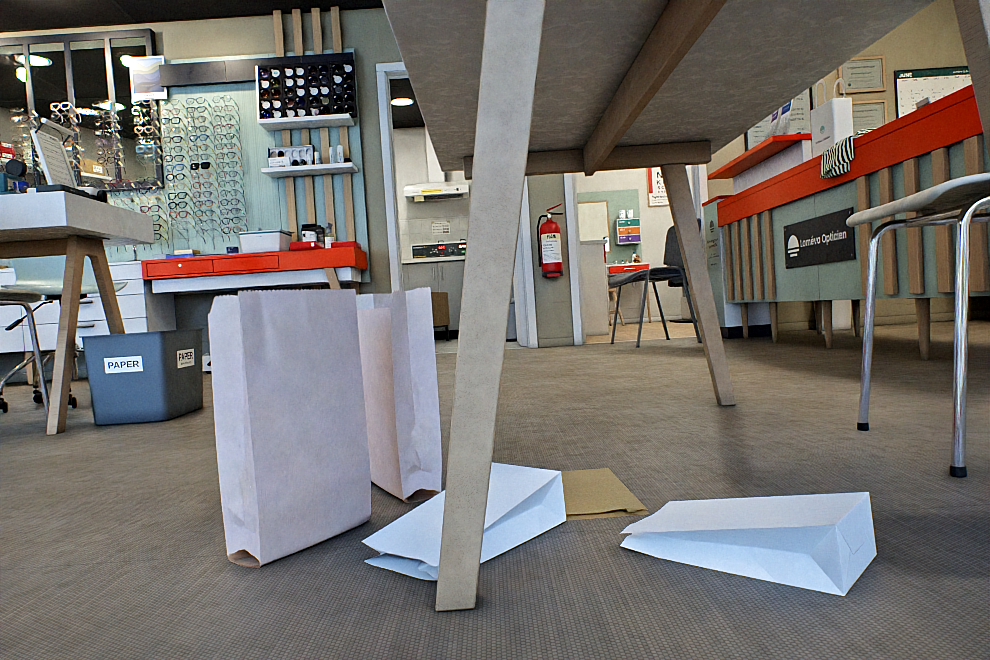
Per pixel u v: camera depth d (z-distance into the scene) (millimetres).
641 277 4368
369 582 783
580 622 651
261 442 850
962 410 1044
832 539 675
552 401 2156
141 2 4608
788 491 1029
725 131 1742
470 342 685
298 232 4915
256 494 843
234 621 703
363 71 4928
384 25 4920
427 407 1122
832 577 680
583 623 648
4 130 6498
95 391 2270
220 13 4846
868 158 2728
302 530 900
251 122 4891
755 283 4022
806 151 3503
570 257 4957
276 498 865
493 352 685
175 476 1417
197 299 4971
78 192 2218
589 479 1151
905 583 689
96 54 5413
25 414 2781
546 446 1474
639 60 1139
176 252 4777
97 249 2453
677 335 5388
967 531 819
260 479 847
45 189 2126
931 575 703
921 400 1737
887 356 2831
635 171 8884
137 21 4886
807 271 3359
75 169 4825
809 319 4990
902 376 2202
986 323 4432
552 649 603
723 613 650
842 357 2909
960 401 1045
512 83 678
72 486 1387
